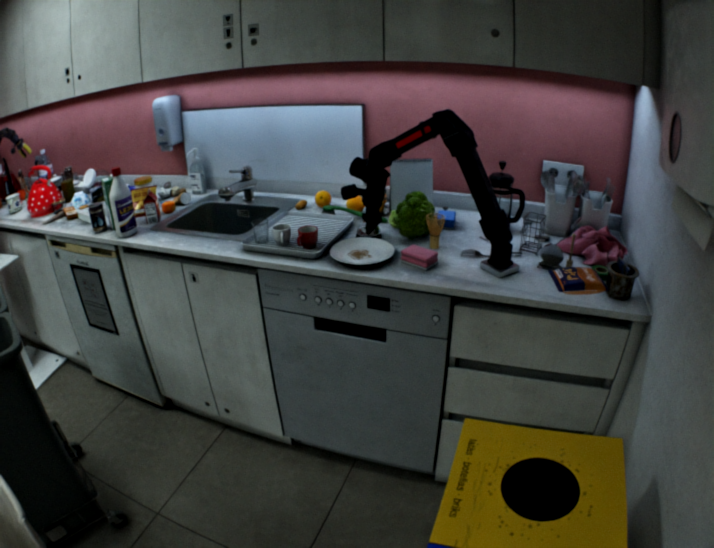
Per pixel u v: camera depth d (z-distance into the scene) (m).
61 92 1.752
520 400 1.316
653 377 0.942
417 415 1.471
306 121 1.781
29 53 1.723
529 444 0.775
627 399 1.125
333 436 1.656
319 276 1.360
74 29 1.572
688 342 0.760
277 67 1.729
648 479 0.797
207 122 1.928
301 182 1.907
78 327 1.988
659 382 0.892
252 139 1.894
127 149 2.173
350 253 1.399
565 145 1.505
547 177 1.480
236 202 1.887
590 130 1.447
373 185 1.390
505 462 0.743
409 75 1.585
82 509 1.241
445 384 1.441
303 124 1.790
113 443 1.778
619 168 1.465
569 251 1.378
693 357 0.719
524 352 1.241
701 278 0.734
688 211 0.690
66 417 1.887
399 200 1.645
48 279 1.946
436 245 1.423
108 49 1.564
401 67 1.581
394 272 1.296
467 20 1.148
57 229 1.740
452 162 1.682
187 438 1.853
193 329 1.661
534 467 0.837
